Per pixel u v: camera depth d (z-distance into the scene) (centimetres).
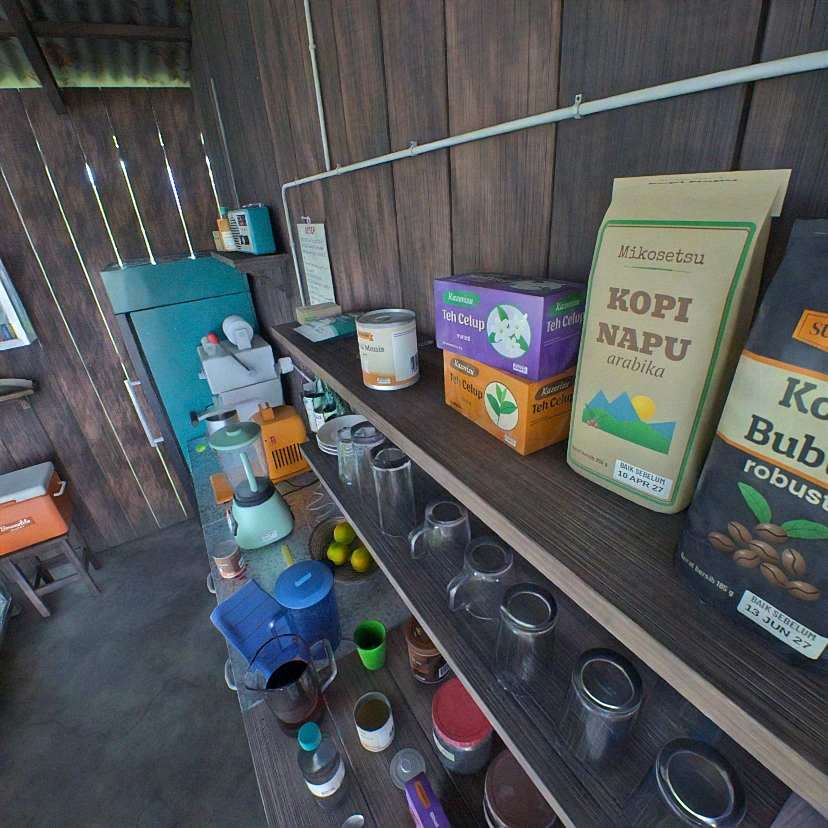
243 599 111.8
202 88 169.2
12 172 170.4
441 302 39.2
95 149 182.5
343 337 70.0
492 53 41.5
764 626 19.0
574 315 32.7
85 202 187.8
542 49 36.7
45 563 220.1
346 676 91.7
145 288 166.6
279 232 129.9
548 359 32.6
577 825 33.8
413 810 63.5
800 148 24.1
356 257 85.6
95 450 228.8
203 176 208.9
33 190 176.4
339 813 69.6
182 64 180.9
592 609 23.7
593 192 36.9
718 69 26.2
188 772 144.4
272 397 180.7
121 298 163.5
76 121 175.3
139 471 245.8
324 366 59.1
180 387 187.9
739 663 18.8
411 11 49.5
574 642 48.7
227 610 108.8
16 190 173.3
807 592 16.9
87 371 213.5
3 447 204.9
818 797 14.9
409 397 47.9
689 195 22.7
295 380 175.5
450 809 69.2
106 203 192.1
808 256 15.8
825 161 23.3
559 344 32.8
